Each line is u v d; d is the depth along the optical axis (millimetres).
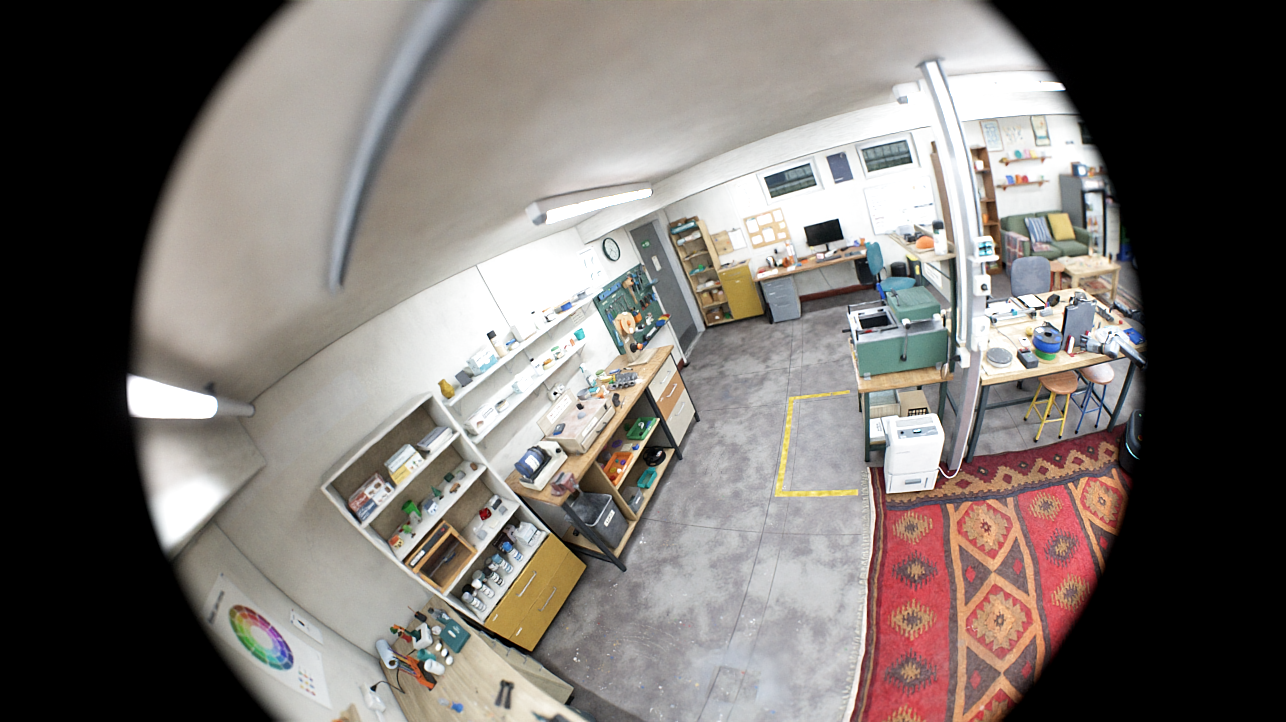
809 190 3738
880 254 3041
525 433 2303
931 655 677
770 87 794
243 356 497
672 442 2756
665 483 2667
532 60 330
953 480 1335
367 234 572
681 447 3005
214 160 92
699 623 1465
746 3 299
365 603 1090
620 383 2536
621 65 445
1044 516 719
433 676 887
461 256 1537
